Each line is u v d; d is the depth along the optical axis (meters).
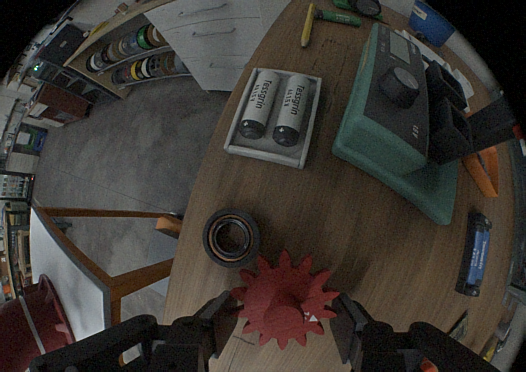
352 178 0.096
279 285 0.085
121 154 1.174
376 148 0.064
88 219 1.297
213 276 0.116
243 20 0.339
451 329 0.080
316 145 0.099
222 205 0.112
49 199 1.532
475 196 0.069
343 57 0.086
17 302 0.121
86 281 0.177
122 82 0.927
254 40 0.452
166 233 0.783
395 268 0.094
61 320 0.202
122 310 1.275
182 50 0.547
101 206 1.245
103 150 1.221
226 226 0.112
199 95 1.024
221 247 0.109
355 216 0.097
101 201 1.243
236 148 0.099
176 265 0.120
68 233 1.405
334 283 0.102
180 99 1.051
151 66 0.779
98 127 1.238
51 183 1.511
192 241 0.117
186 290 0.120
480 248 0.059
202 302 0.119
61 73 0.398
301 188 0.102
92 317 0.182
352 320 0.060
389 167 0.071
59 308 0.199
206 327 0.069
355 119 0.056
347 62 0.086
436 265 0.086
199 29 0.398
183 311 0.122
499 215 0.055
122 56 0.551
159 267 0.306
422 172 0.070
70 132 1.382
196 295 0.119
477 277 0.062
